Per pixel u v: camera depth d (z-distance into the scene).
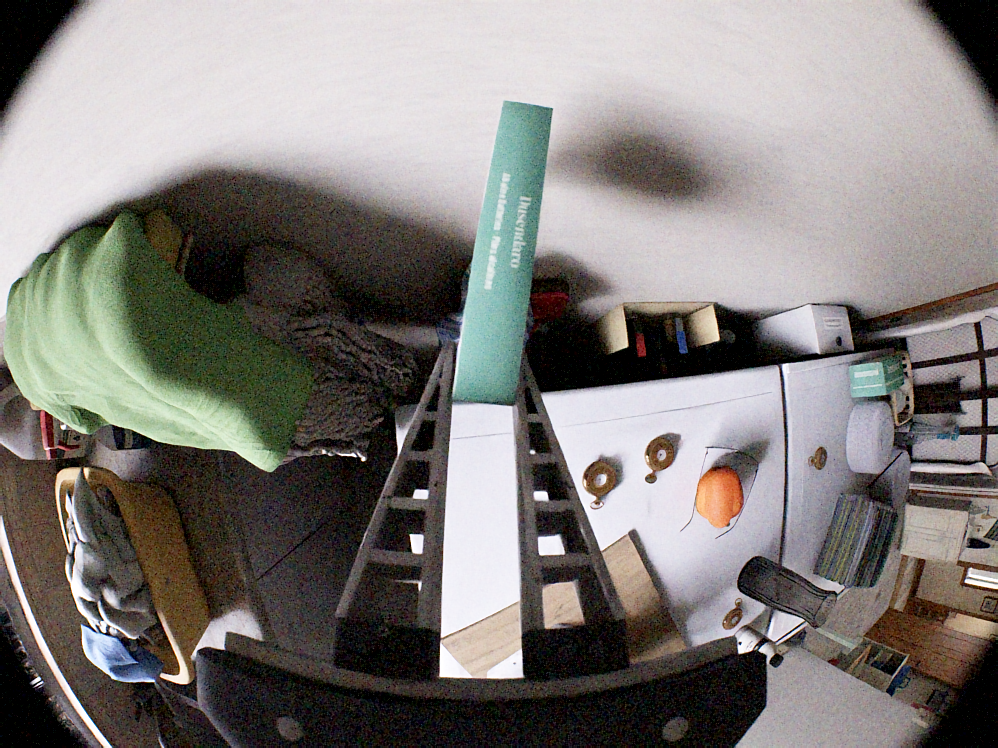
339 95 0.118
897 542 1.765
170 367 0.143
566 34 0.099
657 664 0.059
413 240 0.286
